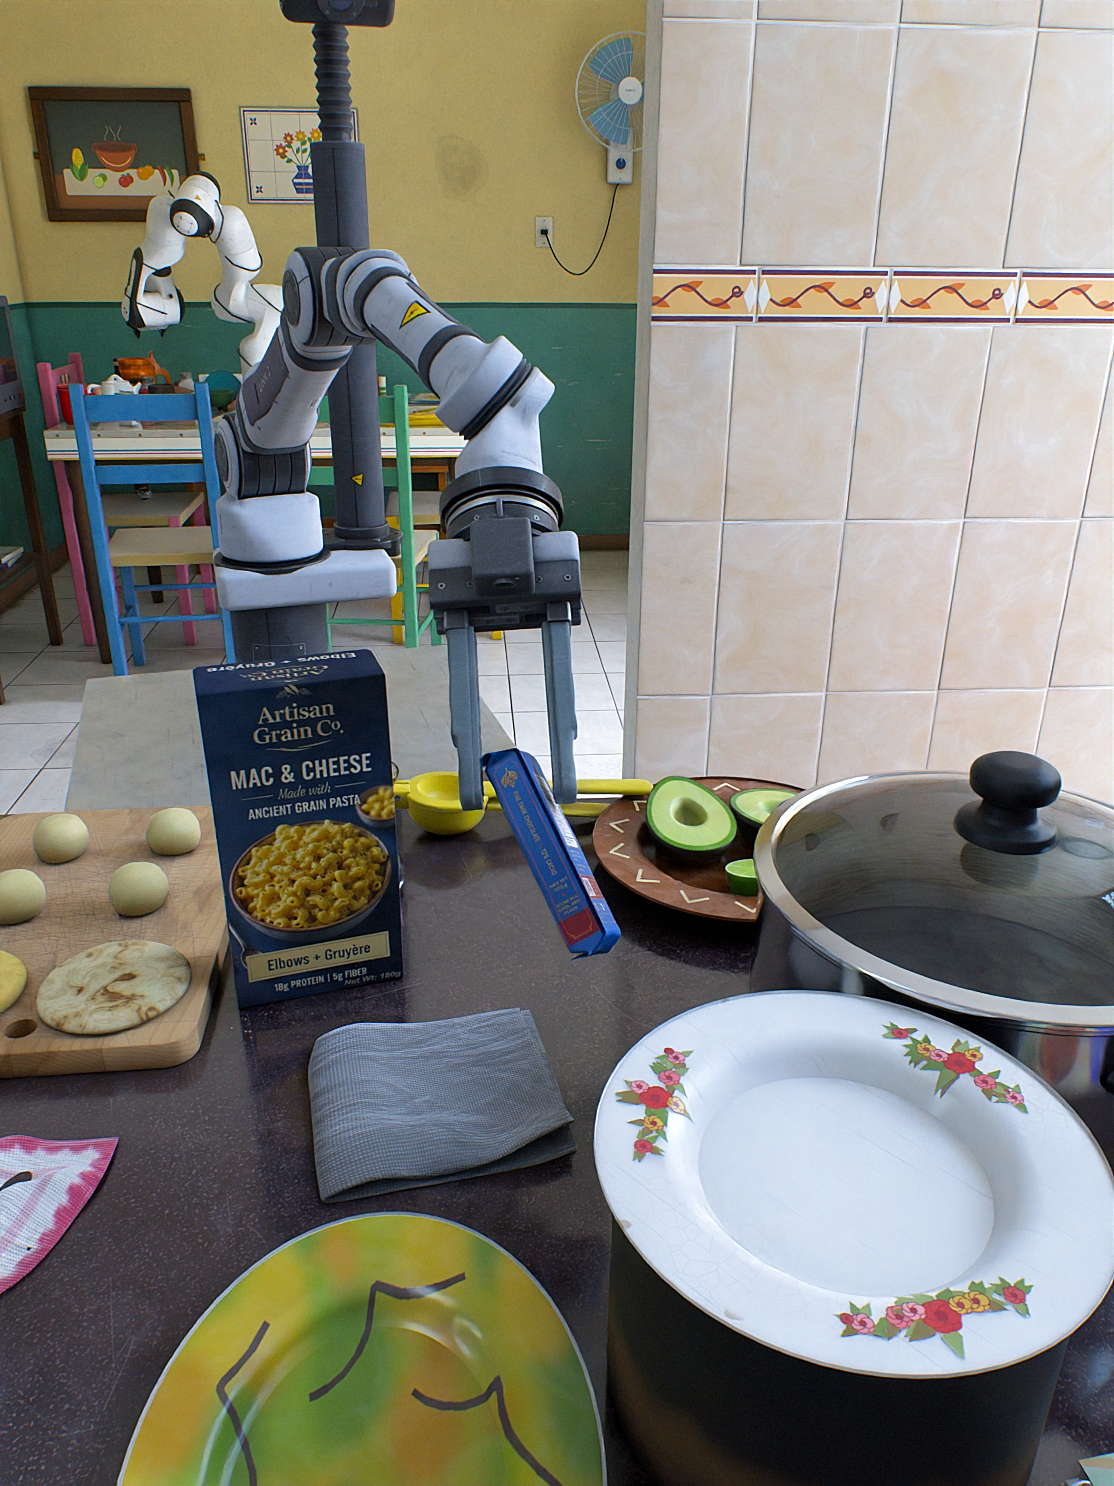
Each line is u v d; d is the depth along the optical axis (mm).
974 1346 346
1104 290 1712
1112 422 1796
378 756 657
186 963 695
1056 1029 477
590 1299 506
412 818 886
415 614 3288
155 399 3078
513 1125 595
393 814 676
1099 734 2026
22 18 4149
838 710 1967
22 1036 660
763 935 592
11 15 4142
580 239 4605
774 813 647
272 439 1044
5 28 4157
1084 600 1917
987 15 1549
